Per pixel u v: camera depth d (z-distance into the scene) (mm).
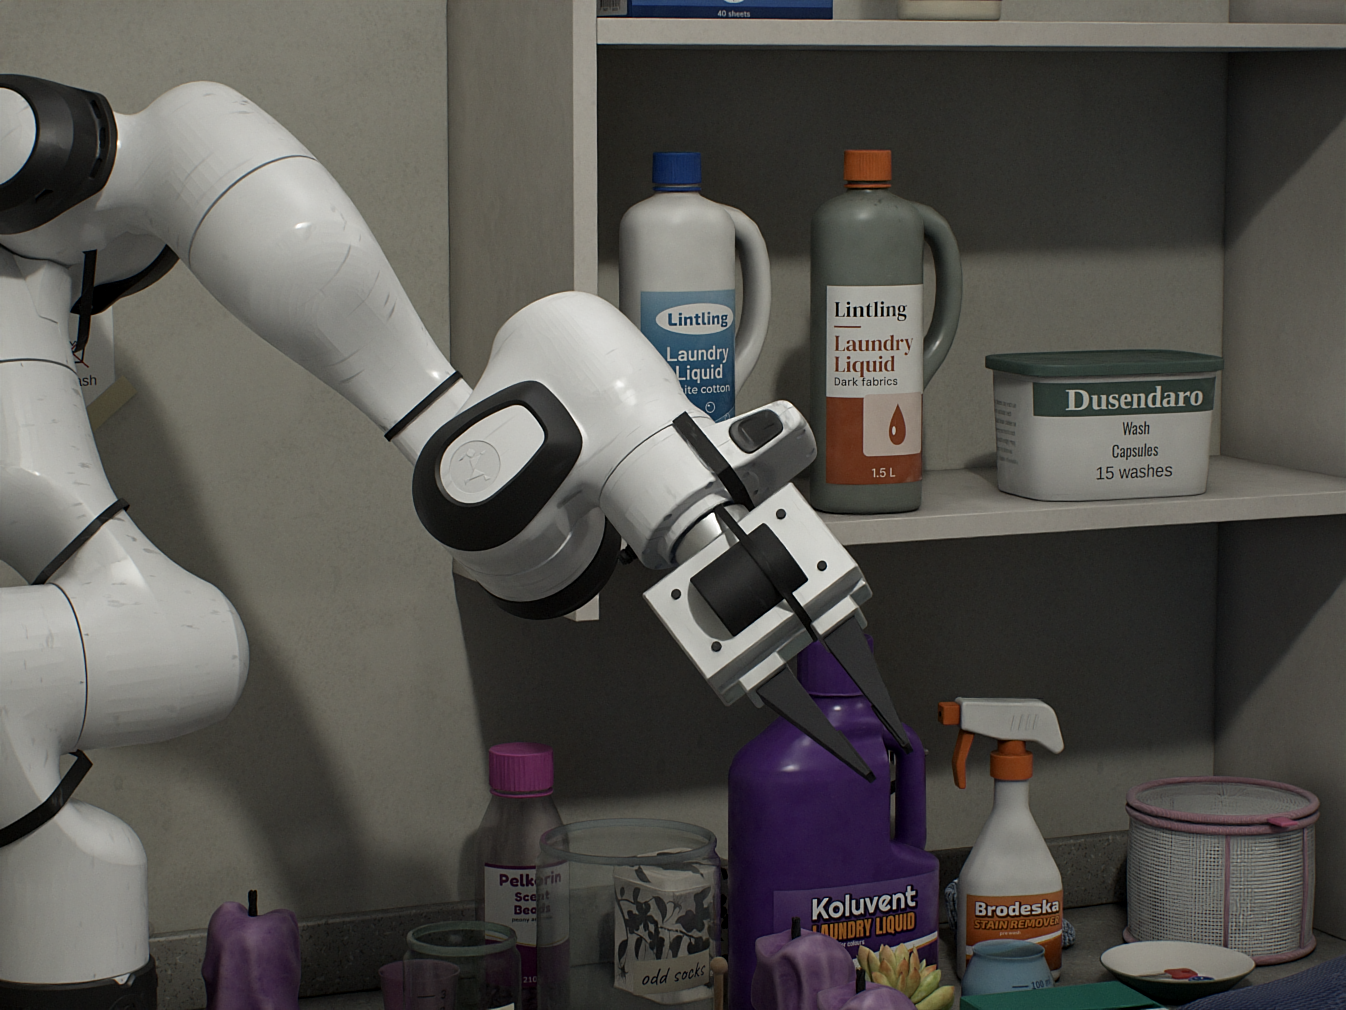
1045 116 2727
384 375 2115
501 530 1960
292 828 2533
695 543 1945
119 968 2075
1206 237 2804
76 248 2130
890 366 2421
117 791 2472
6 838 2037
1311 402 2702
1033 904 2552
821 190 2651
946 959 2645
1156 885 2639
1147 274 2785
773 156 2630
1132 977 2502
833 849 2428
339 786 2544
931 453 2721
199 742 2494
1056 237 2745
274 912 2357
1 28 2369
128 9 2405
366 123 2489
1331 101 2653
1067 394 2493
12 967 2060
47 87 2080
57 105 2072
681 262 2341
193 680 2079
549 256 2331
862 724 2441
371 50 2484
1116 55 2747
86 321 2176
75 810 2059
